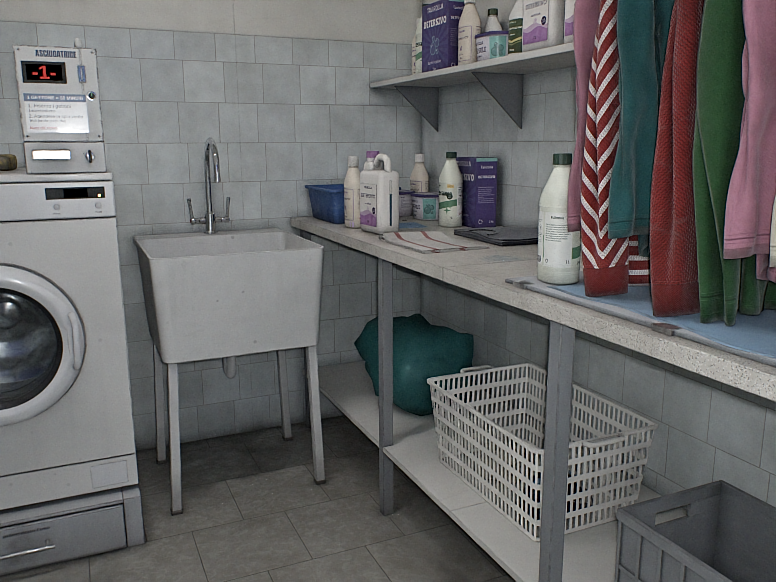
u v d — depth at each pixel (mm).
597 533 1727
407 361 2388
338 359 3053
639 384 1951
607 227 1258
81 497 2082
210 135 2654
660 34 1180
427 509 2311
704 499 1512
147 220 2617
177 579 1946
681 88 1060
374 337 2595
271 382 2943
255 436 2893
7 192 1836
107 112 2493
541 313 1343
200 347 2200
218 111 2650
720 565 1549
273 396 2959
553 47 1793
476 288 1555
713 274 1092
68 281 1941
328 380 2849
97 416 2041
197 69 2591
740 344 1002
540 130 2257
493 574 1962
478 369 2184
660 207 1122
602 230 1261
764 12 945
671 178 1113
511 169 2424
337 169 2889
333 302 2992
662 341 1067
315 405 2422
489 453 1811
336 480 2513
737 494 1491
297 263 2265
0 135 2370
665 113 1095
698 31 1039
